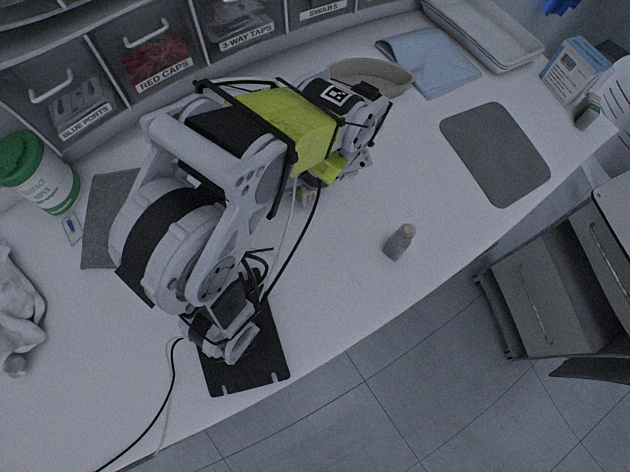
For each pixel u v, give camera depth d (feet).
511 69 2.421
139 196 0.646
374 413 4.170
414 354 4.445
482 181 2.012
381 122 1.187
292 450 3.987
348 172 1.659
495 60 2.202
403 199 1.972
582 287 2.743
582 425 3.960
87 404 1.532
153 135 0.613
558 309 2.963
